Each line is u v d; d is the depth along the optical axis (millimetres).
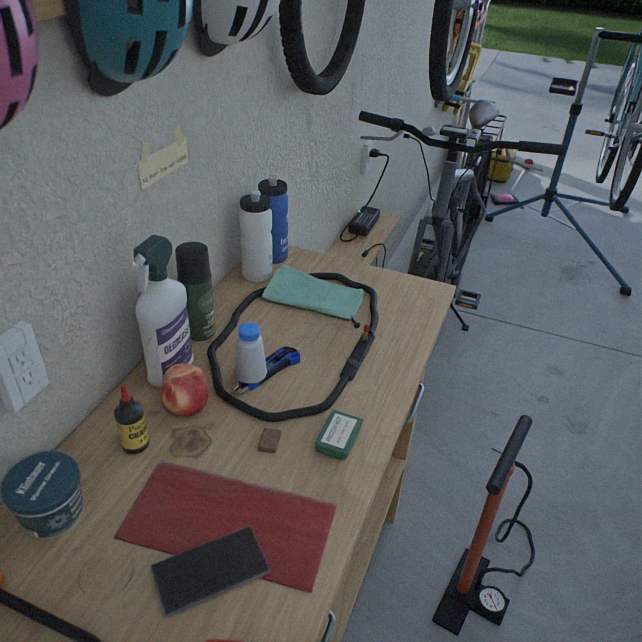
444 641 1669
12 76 611
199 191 1238
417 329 1305
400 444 1735
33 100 787
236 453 1016
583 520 1998
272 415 1067
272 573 846
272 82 1421
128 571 842
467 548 1888
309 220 1916
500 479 1332
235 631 783
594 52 2970
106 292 1036
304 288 1395
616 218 3755
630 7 9171
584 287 3118
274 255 1475
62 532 878
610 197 2722
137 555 862
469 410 2381
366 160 2291
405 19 2359
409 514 1990
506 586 1804
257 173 1472
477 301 2435
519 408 2401
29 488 846
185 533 890
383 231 2312
